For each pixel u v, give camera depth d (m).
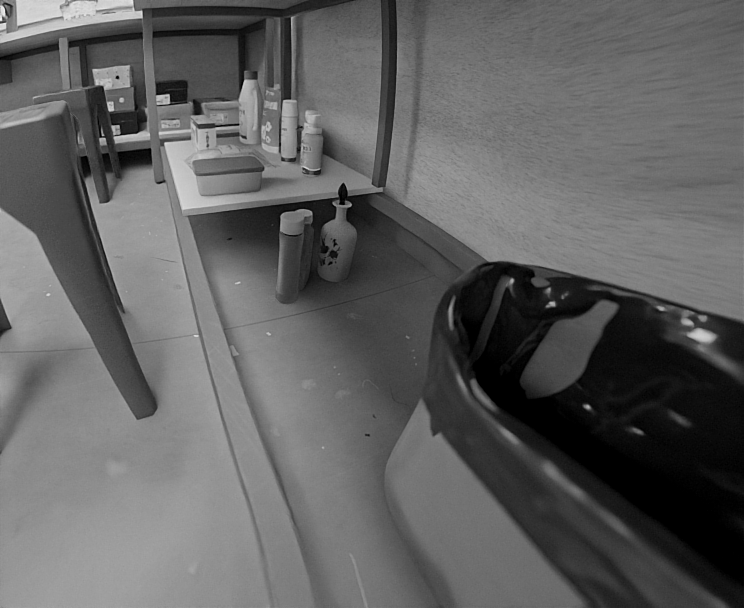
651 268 0.349
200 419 0.455
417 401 0.439
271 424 0.443
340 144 1.180
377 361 0.539
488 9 0.473
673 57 0.329
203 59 2.029
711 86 0.317
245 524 0.296
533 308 0.270
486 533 0.182
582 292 0.251
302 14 1.269
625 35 0.349
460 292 0.260
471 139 0.602
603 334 0.248
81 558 0.270
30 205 0.301
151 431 0.430
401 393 0.462
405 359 0.532
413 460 0.250
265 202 0.782
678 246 0.335
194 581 0.254
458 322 0.248
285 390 0.503
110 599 0.250
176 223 0.714
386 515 0.292
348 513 0.298
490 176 0.562
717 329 0.217
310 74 1.314
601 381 0.254
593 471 0.256
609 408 0.250
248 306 0.710
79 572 0.263
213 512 0.310
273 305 0.710
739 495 0.222
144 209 1.211
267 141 1.184
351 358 0.554
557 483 0.125
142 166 1.742
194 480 0.355
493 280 0.288
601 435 0.247
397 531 0.281
